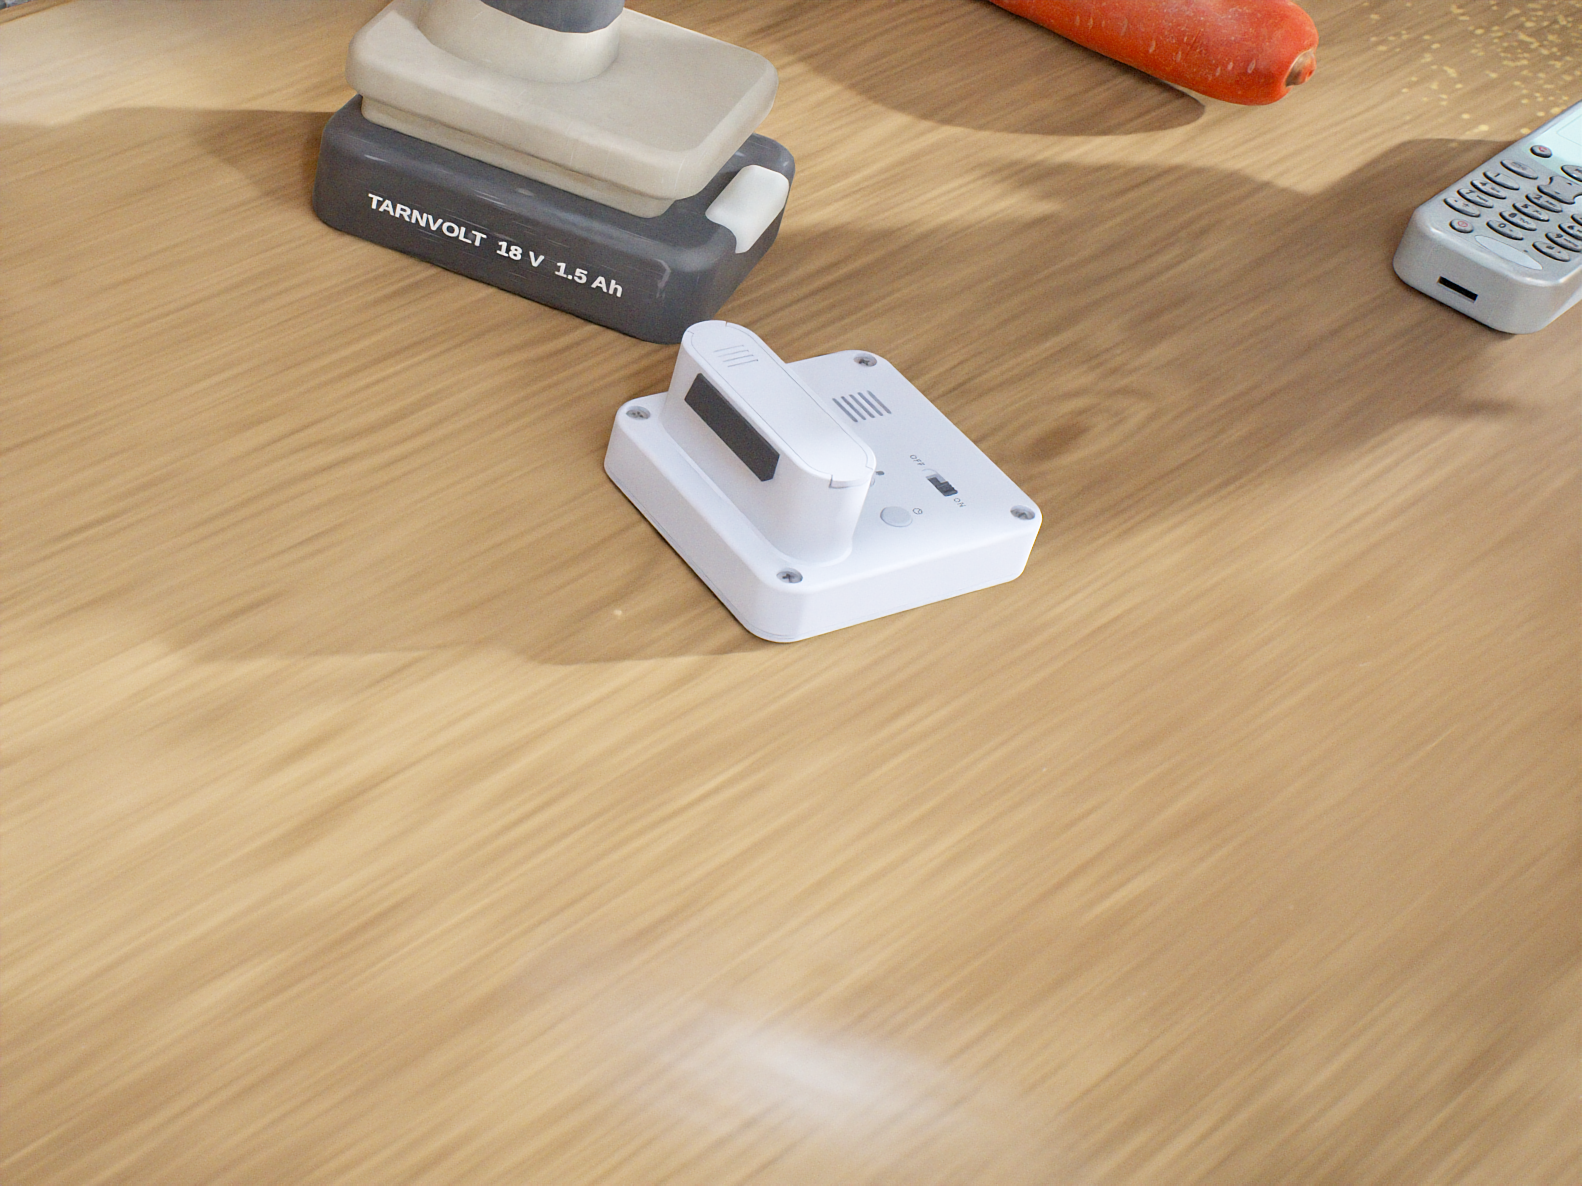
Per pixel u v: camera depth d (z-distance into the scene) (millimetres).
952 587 781
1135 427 857
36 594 739
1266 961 704
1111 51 998
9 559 747
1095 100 994
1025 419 853
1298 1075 678
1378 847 739
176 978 653
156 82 921
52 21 939
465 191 847
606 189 842
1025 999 684
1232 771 752
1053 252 921
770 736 738
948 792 732
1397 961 710
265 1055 640
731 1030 664
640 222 843
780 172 875
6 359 808
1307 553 824
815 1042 665
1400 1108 675
